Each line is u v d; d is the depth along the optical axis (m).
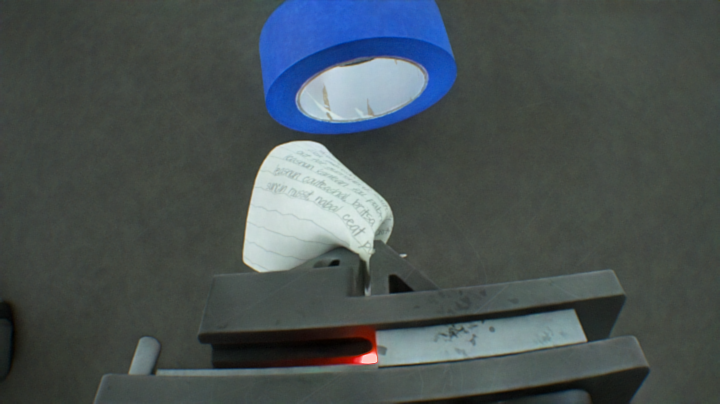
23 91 0.358
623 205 0.317
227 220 0.323
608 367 0.073
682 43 0.351
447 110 0.338
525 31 0.354
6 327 0.281
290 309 0.091
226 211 0.325
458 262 0.311
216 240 0.320
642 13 0.358
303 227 0.140
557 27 0.355
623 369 0.072
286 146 0.177
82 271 0.317
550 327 0.084
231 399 0.075
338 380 0.077
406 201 0.323
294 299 0.093
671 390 0.282
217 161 0.334
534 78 0.343
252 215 0.168
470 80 0.344
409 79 0.301
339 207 0.141
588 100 0.338
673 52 0.348
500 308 0.086
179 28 0.365
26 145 0.345
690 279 0.301
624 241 0.310
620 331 0.295
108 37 0.367
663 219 0.313
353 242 0.132
